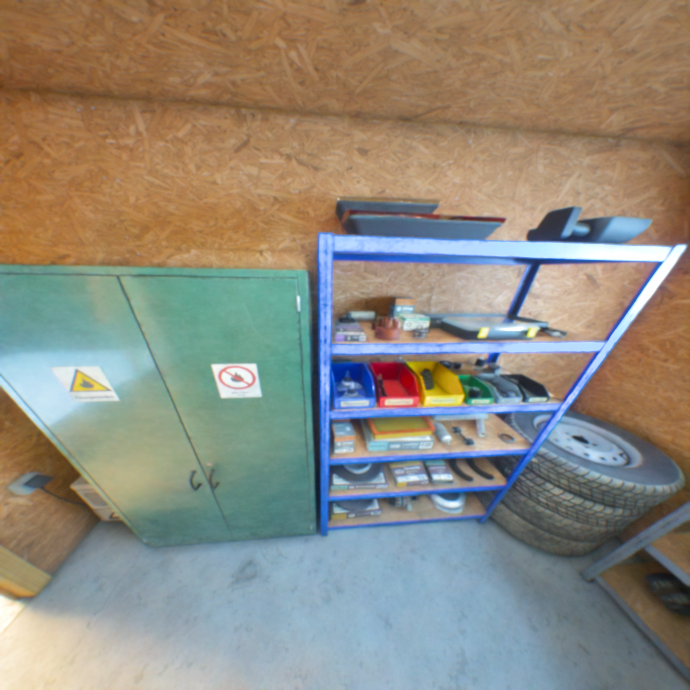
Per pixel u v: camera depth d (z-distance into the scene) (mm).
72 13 456
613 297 1157
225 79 606
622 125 758
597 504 1005
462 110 704
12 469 972
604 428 1257
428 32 478
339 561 1186
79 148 728
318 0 426
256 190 819
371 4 430
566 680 850
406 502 1313
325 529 1259
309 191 834
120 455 838
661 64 539
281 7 438
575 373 1404
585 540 1119
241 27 476
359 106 695
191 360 664
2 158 726
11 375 642
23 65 576
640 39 484
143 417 756
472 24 461
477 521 1388
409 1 424
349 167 808
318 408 1377
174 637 931
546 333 829
